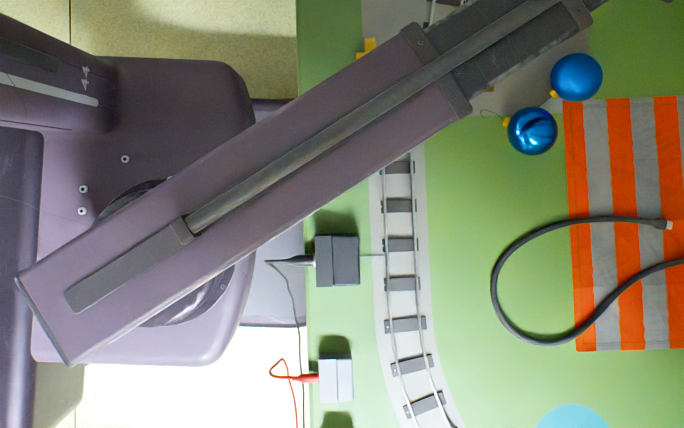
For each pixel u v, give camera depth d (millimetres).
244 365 1488
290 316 1227
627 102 748
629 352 731
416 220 737
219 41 1534
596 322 731
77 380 766
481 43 488
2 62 433
